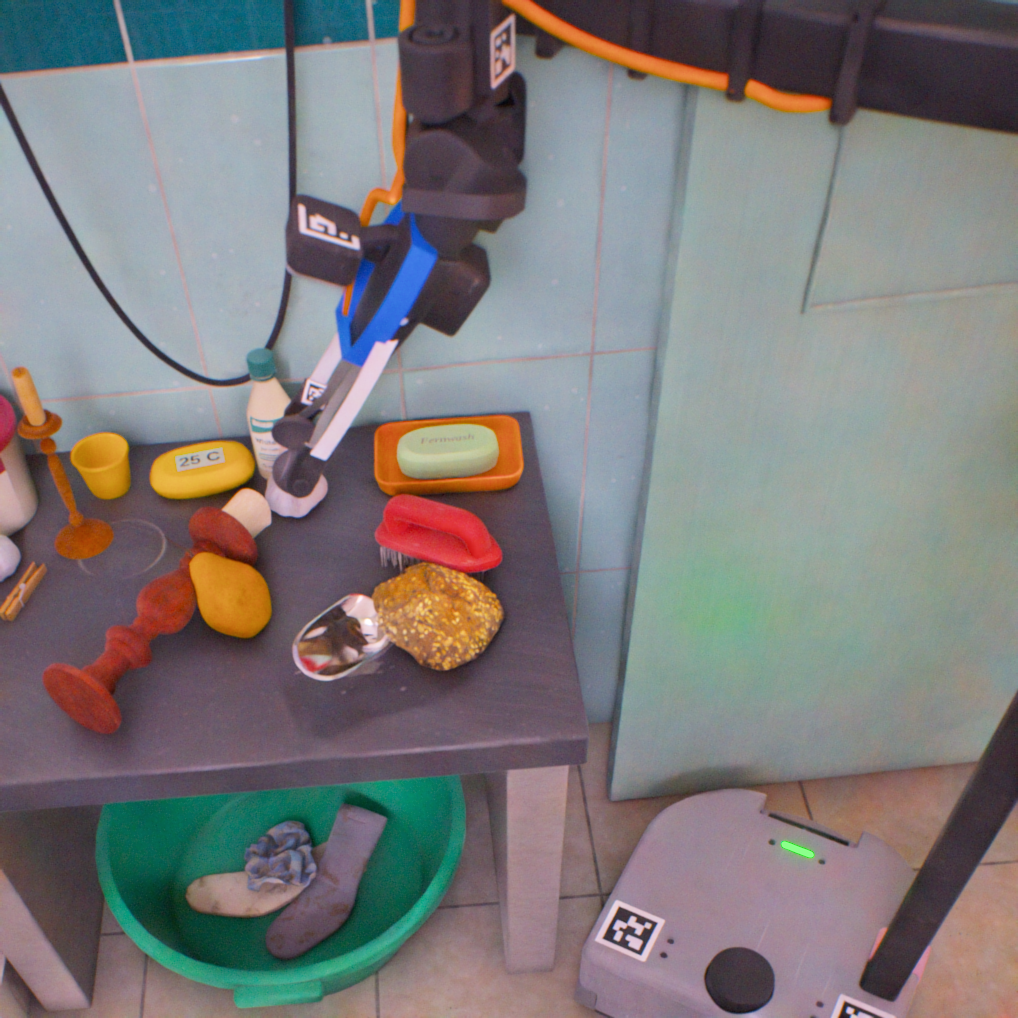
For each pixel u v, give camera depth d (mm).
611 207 1069
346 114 992
